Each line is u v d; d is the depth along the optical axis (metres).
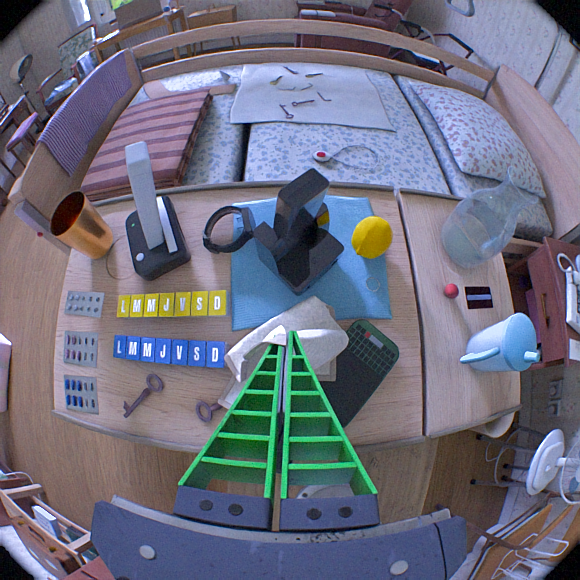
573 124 0.417
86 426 0.296
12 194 0.419
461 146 0.698
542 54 0.316
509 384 0.332
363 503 0.068
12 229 1.309
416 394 0.334
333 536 0.062
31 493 0.621
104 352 0.344
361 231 0.350
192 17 1.303
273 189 0.426
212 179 0.698
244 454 0.102
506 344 0.252
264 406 0.121
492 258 0.399
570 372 0.657
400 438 0.316
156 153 0.638
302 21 0.733
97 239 0.343
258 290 0.373
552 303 0.579
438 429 0.317
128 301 0.345
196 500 0.069
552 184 0.667
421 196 0.431
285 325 0.352
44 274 1.188
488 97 0.908
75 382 0.325
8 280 1.175
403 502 0.319
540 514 0.357
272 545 0.053
